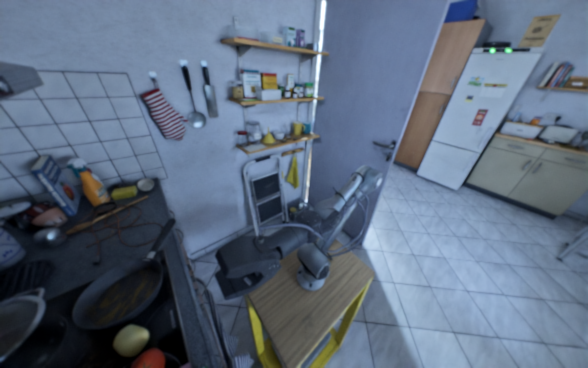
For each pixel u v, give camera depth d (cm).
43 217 71.6
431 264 169.0
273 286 63.5
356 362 108.7
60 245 69.5
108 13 76.3
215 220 156.3
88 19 73.8
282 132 155.1
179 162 118.4
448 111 256.9
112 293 55.8
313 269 57.8
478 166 272.0
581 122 217.3
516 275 164.6
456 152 263.7
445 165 278.6
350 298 61.6
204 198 140.8
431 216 227.7
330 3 132.4
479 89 227.5
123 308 52.6
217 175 139.8
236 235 179.3
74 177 89.8
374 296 141.6
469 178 284.3
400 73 111.7
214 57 106.8
